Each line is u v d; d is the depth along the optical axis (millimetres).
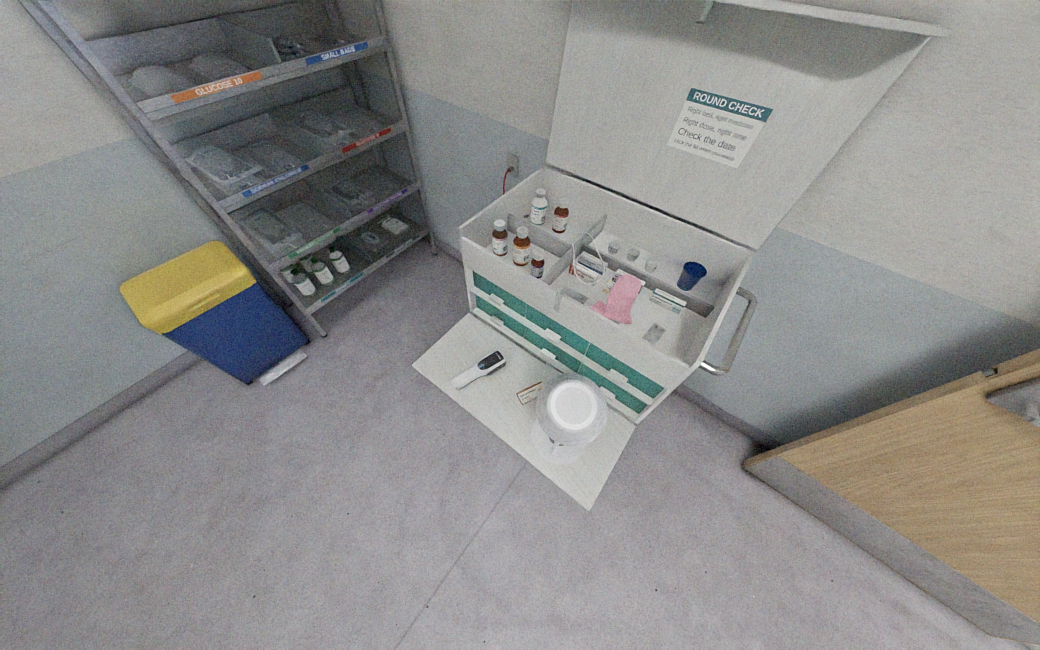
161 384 1783
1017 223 715
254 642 1204
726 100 859
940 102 677
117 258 1398
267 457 1581
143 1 1126
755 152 882
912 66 671
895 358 1033
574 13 957
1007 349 856
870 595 1317
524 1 1040
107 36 1099
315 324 1887
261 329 1653
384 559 1356
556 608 1276
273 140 1578
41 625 1220
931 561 1207
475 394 1197
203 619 1238
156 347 1680
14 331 1275
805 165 836
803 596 1311
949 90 662
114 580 1300
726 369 863
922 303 904
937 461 971
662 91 932
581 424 796
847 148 803
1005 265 765
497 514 1459
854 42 685
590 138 1130
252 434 1644
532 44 1109
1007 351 859
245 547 1371
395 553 1369
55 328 1359
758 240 993
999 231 738
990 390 787
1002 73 614
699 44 831
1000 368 770
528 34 1096
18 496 1465
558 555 1375
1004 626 1176
